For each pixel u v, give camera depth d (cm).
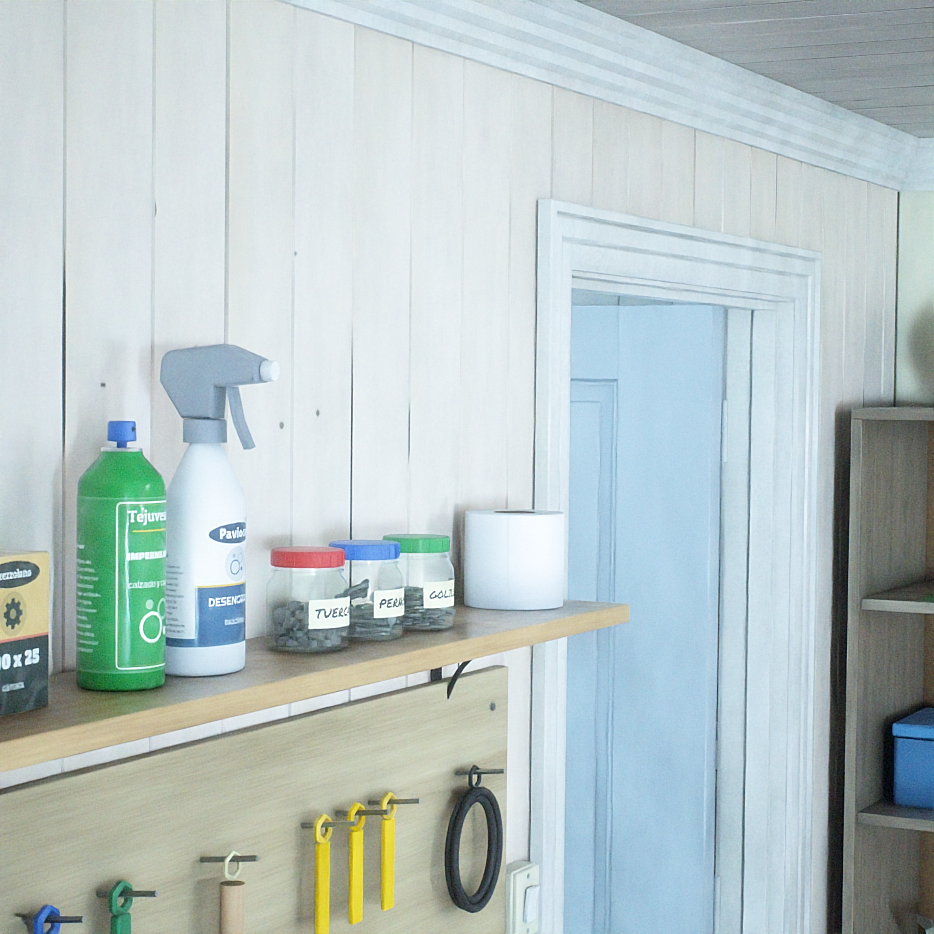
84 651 152.6
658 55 253.3
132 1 167.9
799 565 314.4
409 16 203.9
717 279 280.8
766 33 250.3
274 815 186.5
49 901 158.9
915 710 353.8
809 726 319.8
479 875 222.5
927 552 356.5
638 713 321.5
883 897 340.0
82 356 163.6
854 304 339.6
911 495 348.0
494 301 225.8
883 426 332.6
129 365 168.9
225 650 161.3
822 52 264.1
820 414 325.8
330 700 198.0
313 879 192.7
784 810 315.0
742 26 245.4
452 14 210.7
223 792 179.3
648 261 259.3
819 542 327.1
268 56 185.5
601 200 250.0
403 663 175.7
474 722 220.5
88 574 152.1
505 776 227.4
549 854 238.3
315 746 192.3
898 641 343.6
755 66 276.3
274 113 186.7
